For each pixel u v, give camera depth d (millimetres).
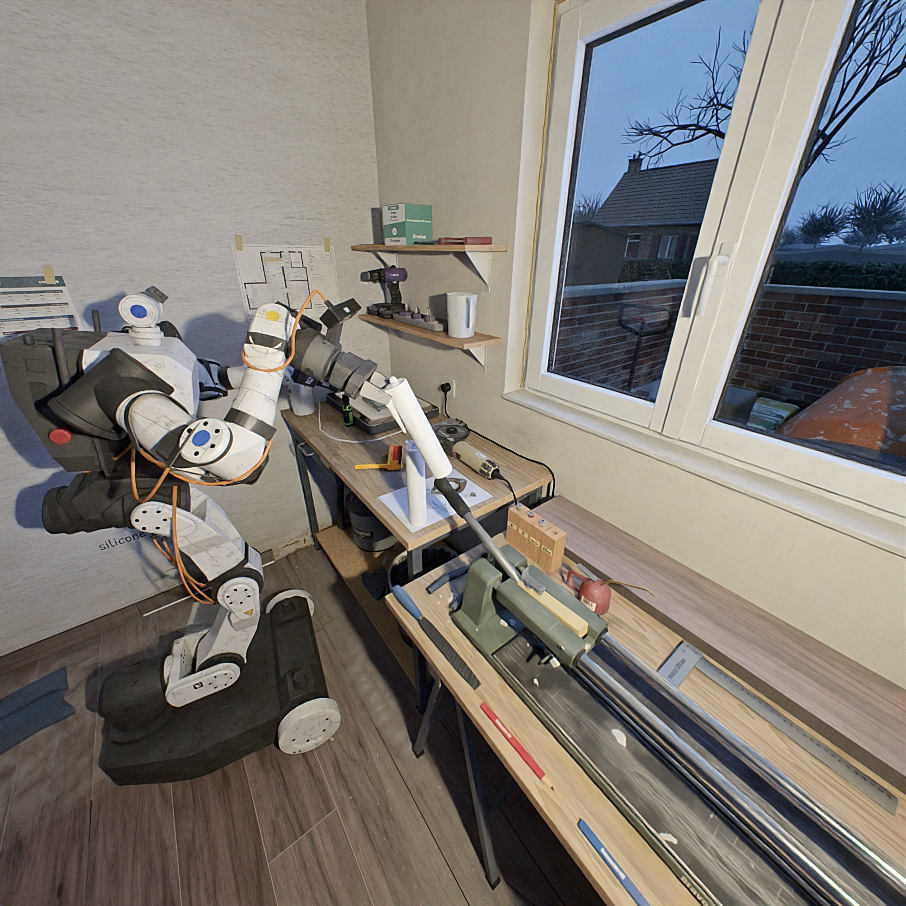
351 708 1450
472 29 1143
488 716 718
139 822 1157
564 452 1306
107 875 1059
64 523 913
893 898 493
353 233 1768
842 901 427
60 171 1184
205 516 1084
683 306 956
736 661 786
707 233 876
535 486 1295
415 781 1252
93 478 917
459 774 1269
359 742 1350
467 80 1208
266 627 1565
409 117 1467
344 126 1594
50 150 1158
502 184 1209
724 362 919
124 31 1161
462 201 1366
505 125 1143
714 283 882
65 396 668
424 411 1773
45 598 1559
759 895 494
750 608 904
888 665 778
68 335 843
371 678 1552
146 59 1207
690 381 980
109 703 1154
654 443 1087
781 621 873
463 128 1273
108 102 1192
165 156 1310
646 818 561
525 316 1385
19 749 1323
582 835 576
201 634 1356
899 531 750
